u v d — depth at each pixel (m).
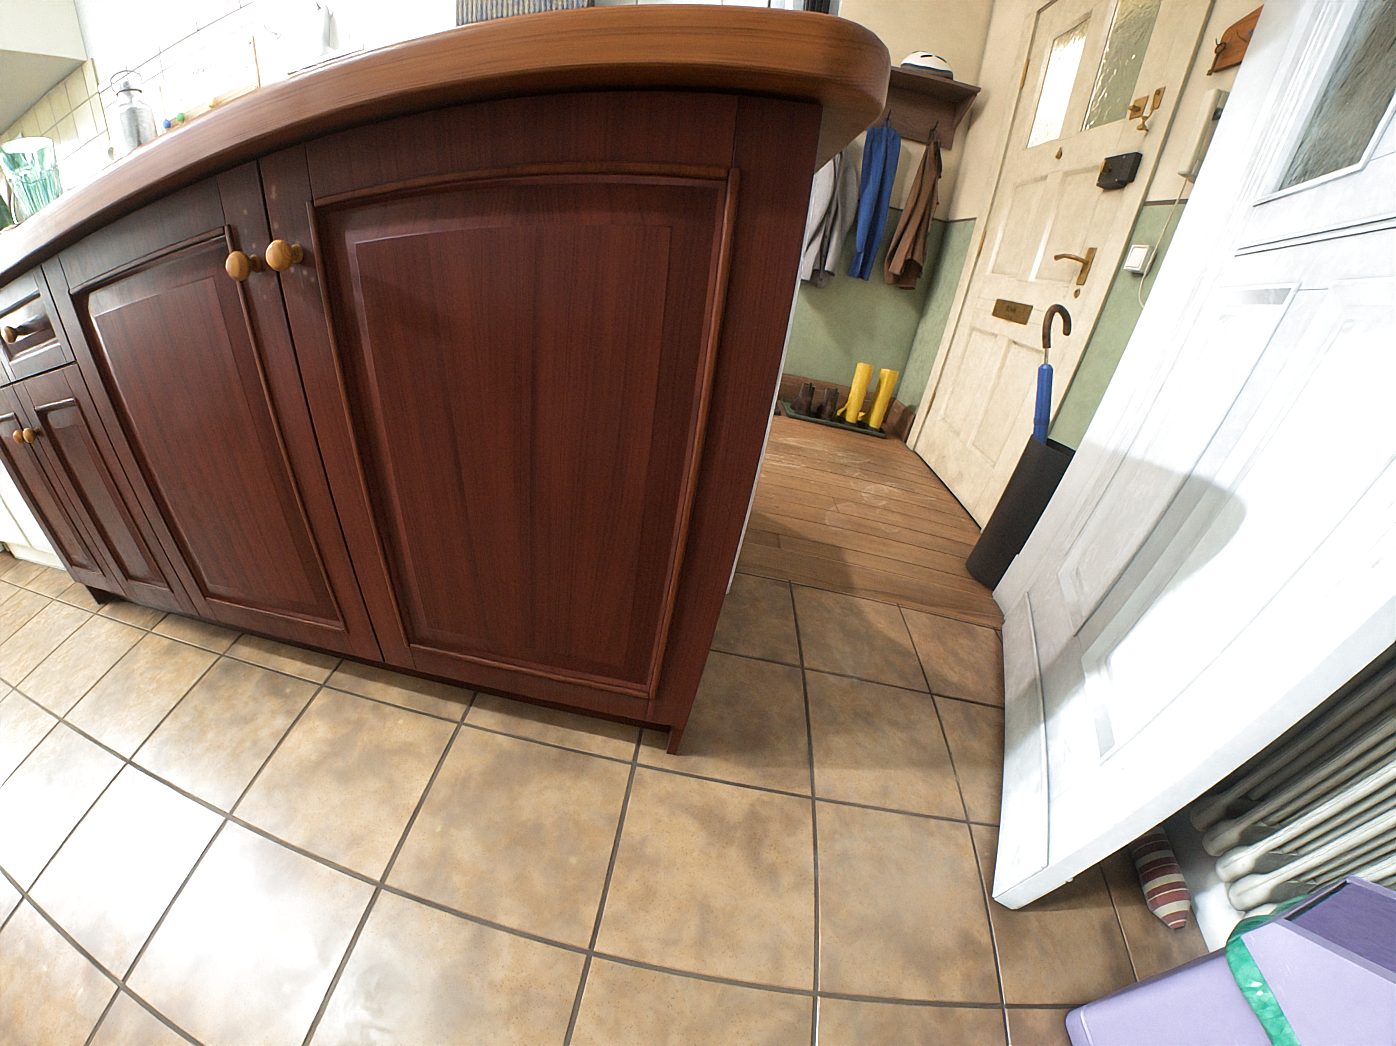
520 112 0.276
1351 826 0.257
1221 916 0.436
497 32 0.212
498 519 0.577
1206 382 0.408
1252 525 0.299
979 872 0.637
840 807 0.749
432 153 0.310
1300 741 0.320
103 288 0.450
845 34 0.169
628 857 0.701
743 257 0.322
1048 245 1.025
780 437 2.109
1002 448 1.425
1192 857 0.531
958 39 1.071
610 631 0.653
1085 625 0.660
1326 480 0.201
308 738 0.847
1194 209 0.409
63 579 1.271
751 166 0.271
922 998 0.509
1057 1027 0.434
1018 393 1.301
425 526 0.613
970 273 1.523
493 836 0.725
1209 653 0.342
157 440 0.620
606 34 0.204
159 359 0.514
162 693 0.912
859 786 0.778
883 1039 0.478
